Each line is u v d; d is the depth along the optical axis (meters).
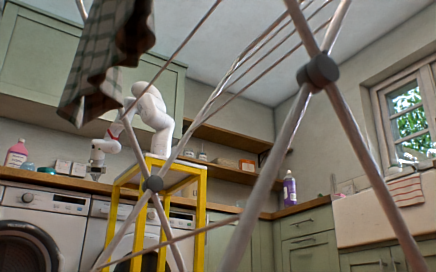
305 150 3.272
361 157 0.467
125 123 0.932
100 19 0.672
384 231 1.776
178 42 2.929
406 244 0.448
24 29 2.388
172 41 2.920
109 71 0.687
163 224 0.893
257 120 3.633
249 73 3.283
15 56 2.297
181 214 2.197
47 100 2.294
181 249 2.128
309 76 0.483
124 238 1.940
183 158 2.754
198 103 3.316
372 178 0.462
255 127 3.585
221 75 3.312
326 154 3.052
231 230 2.321
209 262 2.165
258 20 2.713
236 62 1.192
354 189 2.715
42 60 2.377
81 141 2.636
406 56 2.648
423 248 1.634
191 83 3.354
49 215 1.832
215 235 2.248
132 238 1.957
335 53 3.040
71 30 2.551
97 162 2.116
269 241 2.438
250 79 3.363
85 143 2.646
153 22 0.531
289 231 2.345
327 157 3.035
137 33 0.585
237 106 3.557
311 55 0.490
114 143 2.129
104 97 0.738
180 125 2.746
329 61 0.488
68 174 2.510
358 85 2.946
